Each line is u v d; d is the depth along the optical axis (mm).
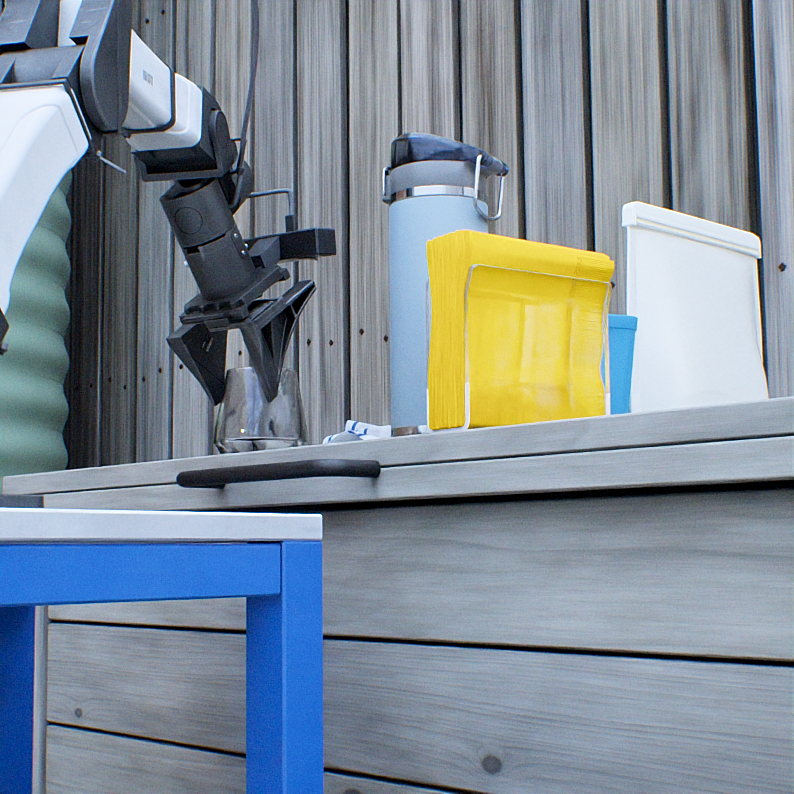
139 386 2354
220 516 796
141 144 1237
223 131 1281
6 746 1017
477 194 1119
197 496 1114
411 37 1895
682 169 1548
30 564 701
